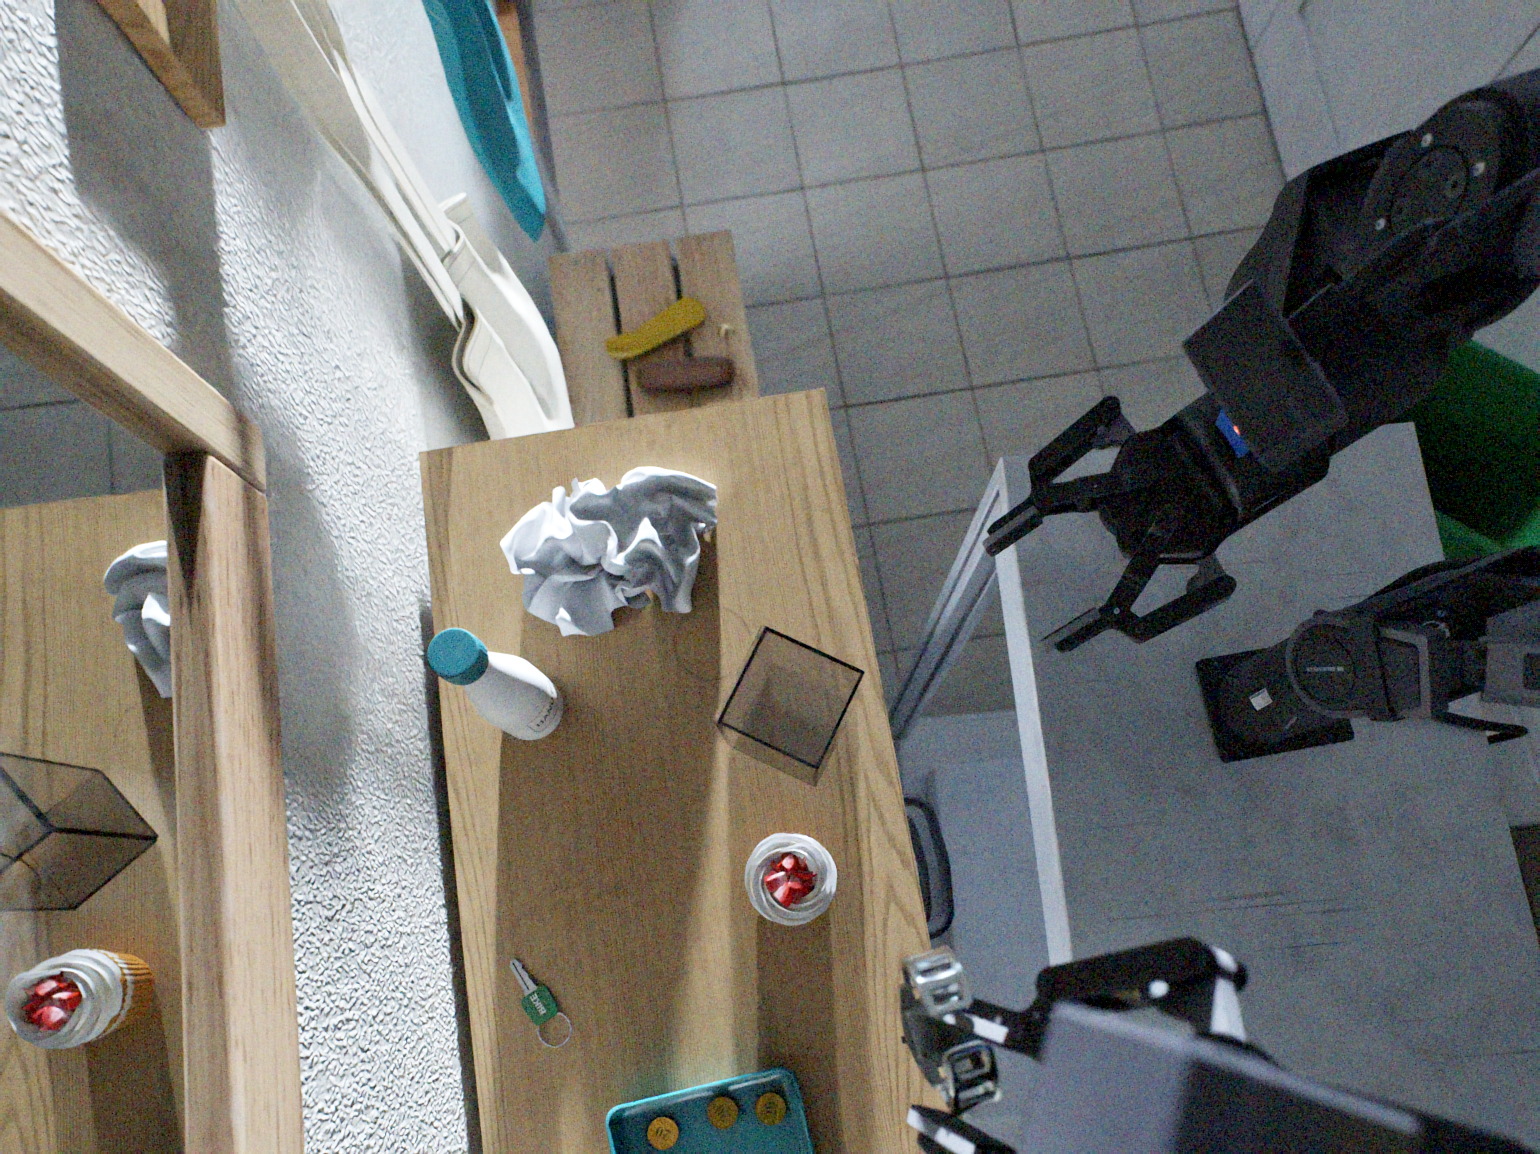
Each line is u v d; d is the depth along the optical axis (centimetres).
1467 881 50.7
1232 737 51.8
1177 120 176.3
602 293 118.5
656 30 180.6
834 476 59.1
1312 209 34.6
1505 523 116.2
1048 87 177.9
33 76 31.9
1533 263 27.8
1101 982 22.3
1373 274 28.4
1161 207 172.8
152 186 37.7
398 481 58.5
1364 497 55.2
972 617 78.7
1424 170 28.9
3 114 30.2
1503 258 28.8
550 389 81.6
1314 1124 10.2
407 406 62.5
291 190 50.4
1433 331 32.4
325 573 46.4
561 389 87.0
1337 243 34.0
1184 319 168.2
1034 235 171.7
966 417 164.4
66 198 32.5
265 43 44.0
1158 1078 10.0
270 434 43.3
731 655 56.8
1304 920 50.3
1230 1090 9.9
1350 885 50.7
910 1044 29.9
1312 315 29.8
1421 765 52.0
